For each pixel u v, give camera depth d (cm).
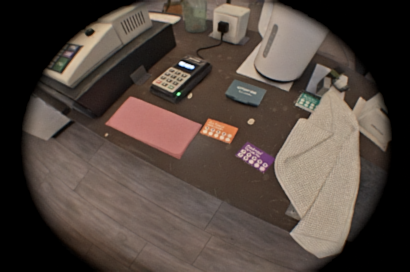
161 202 121.9
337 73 43.1
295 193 36.3
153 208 120.4
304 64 39.5
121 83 44.4
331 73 44.9
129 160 134.4
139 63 45.6
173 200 122.4
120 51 40.7
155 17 63.9
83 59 33.6
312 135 40.4
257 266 103.9
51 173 130.6
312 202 35.4
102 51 36.6
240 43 55.1
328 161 38.8
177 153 40.4
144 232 113.9
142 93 47.8
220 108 45.3
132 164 133.1
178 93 44.8
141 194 124.2
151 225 115.8
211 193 37.1
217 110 45.1
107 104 44.5
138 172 130.6
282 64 39.8
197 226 115.4
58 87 36.8
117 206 120.9
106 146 139.3
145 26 42.4
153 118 44.2
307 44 32.2
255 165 39.2
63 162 134.4
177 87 42.9
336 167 36.9
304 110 44.8
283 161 37.6
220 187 37.6
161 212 119.3
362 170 38.0
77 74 34.7
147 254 108.1
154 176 129.3
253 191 37.1
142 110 45.2
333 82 46.3
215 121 43.8
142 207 120.7
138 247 109.9
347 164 37.3
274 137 41.9
